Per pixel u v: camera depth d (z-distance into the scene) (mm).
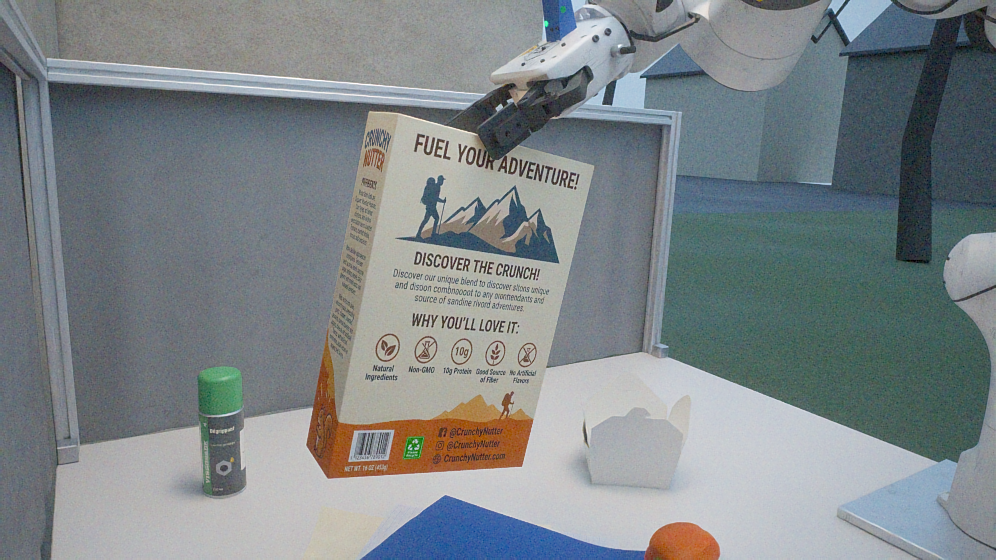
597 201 1472
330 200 1153
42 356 1197
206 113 1026
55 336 951
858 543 845
